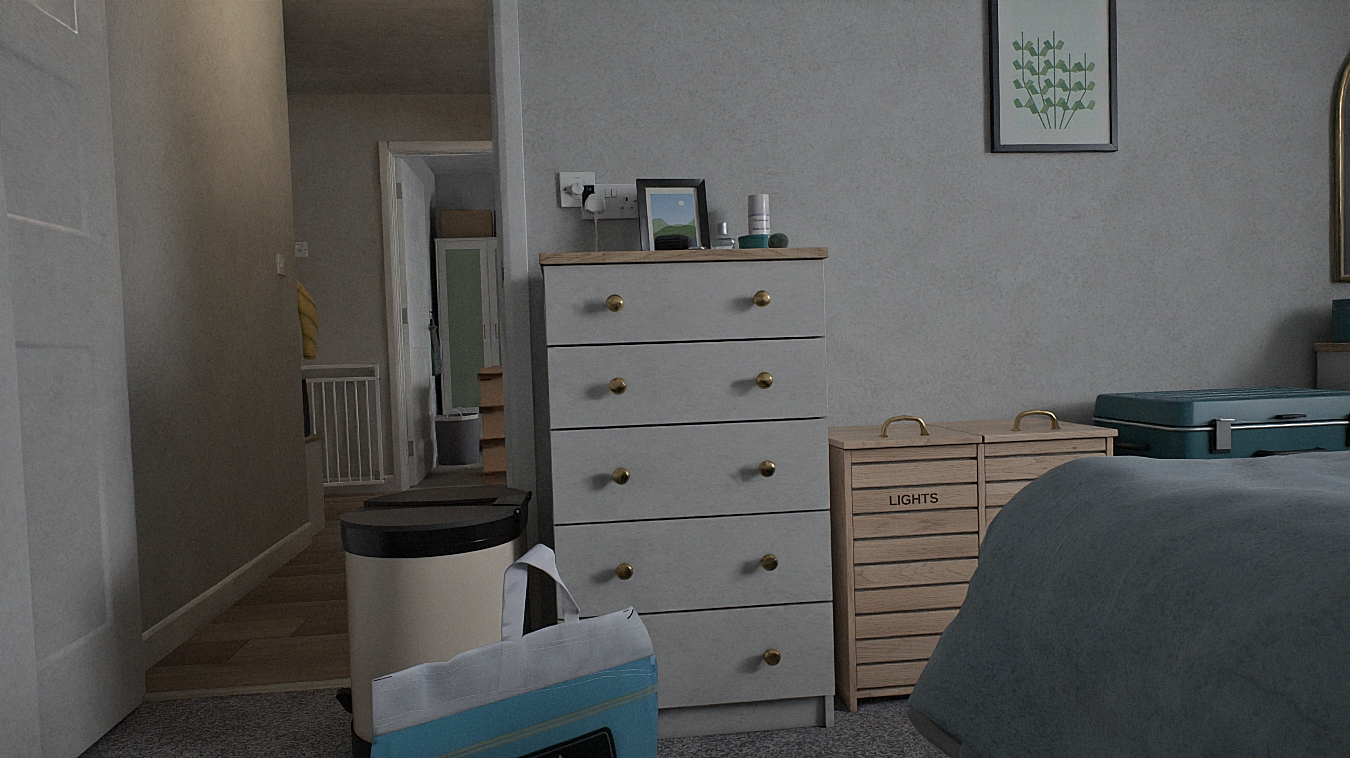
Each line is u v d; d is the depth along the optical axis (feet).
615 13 7.299
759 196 7.105
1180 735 2.015
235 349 10.464
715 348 6.000
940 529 6.539
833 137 7.548
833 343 7.616
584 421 5.918
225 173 10.365
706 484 6.029
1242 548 2.115
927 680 3.003
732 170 7.460
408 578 5.617
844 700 6.636
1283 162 8.031
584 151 7.313
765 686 6.130
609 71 7.312
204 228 9.687
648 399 5.961
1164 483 2.681
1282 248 8.062
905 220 7.648
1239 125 7.968
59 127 6.240
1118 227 7.873
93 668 6.353
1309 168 8.063
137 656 6.997
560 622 5.951
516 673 3.297
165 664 8.046
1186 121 7.909
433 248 24.871
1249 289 8.040
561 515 5.924
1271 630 1.880
